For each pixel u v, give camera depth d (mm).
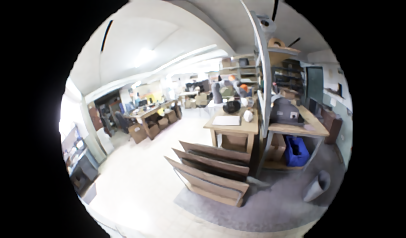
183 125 3007
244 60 3186
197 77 11064
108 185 888
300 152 784
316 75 1182
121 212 489
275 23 572
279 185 810
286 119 625
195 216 722
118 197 743
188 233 495
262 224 438
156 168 1498
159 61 3012
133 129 2229
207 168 750
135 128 2289
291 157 743
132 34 625
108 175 1150
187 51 2807
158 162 1643
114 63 1167
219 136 2146
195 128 2686
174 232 486
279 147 841
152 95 4239
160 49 1911
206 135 2274
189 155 765
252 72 3323
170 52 2441
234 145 1166
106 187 812
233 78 1370
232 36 1781
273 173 1017
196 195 1002
